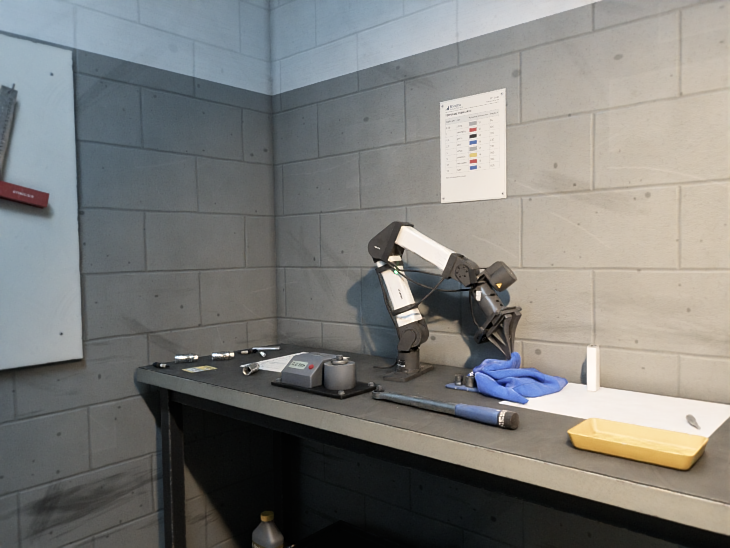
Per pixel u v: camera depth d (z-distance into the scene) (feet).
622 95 4.789
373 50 6.480
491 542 5.748
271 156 7.629
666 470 3.051
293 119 7.369
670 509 2.803
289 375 5.060
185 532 6.230
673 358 4.616
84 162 5.851
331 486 7.179
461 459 3.561
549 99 5.192
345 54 6.754
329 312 7.086
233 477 7.240
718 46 4.336
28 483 5.502
